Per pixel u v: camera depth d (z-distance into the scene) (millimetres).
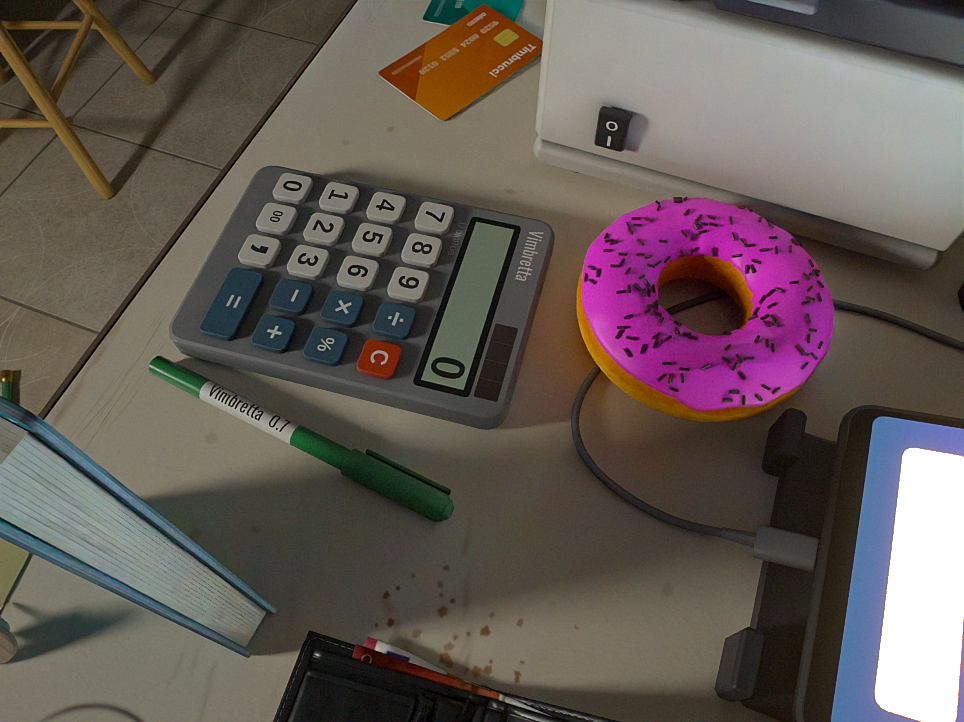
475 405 289
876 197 304
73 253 1501
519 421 302
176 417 303
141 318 327
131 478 289
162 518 166
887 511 251
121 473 290
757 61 274
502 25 423
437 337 305
